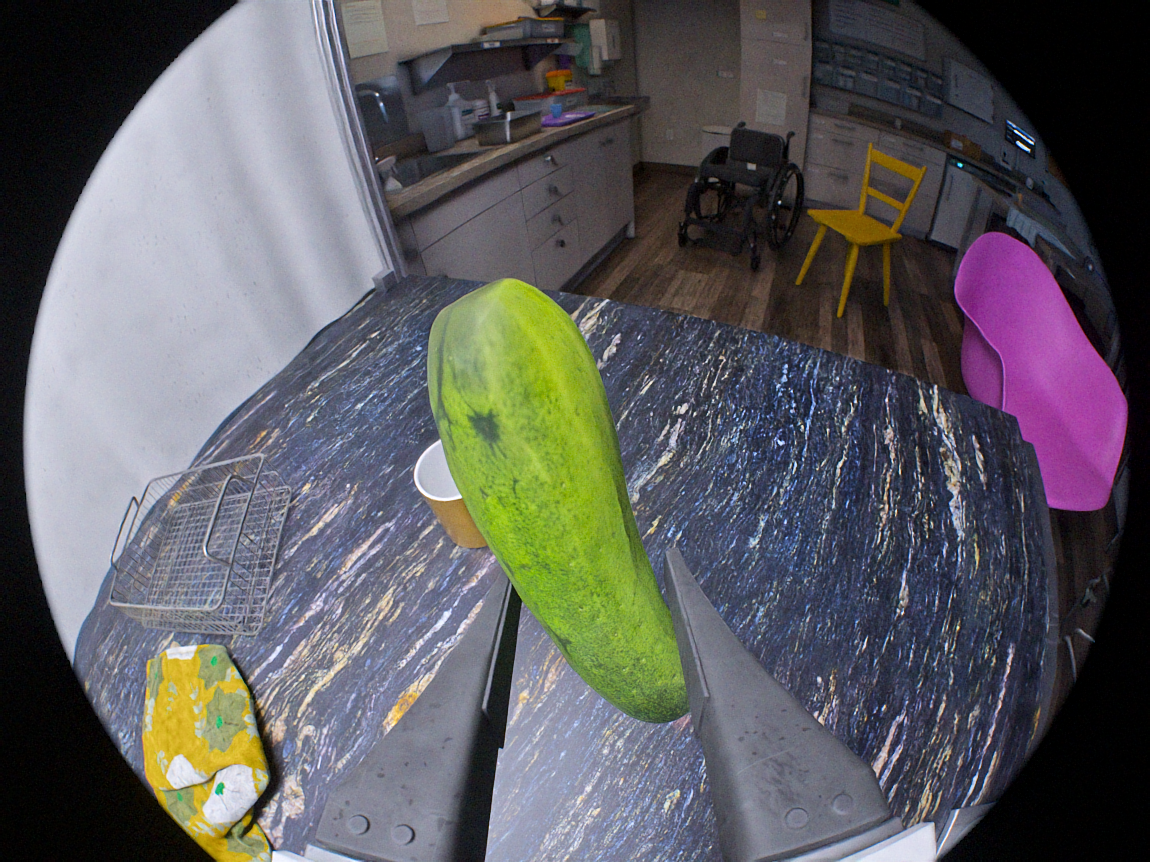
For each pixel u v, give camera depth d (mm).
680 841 252
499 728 95
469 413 95
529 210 1653
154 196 389
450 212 1272
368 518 496
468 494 106
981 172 2000
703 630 105
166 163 378
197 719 301
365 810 59
